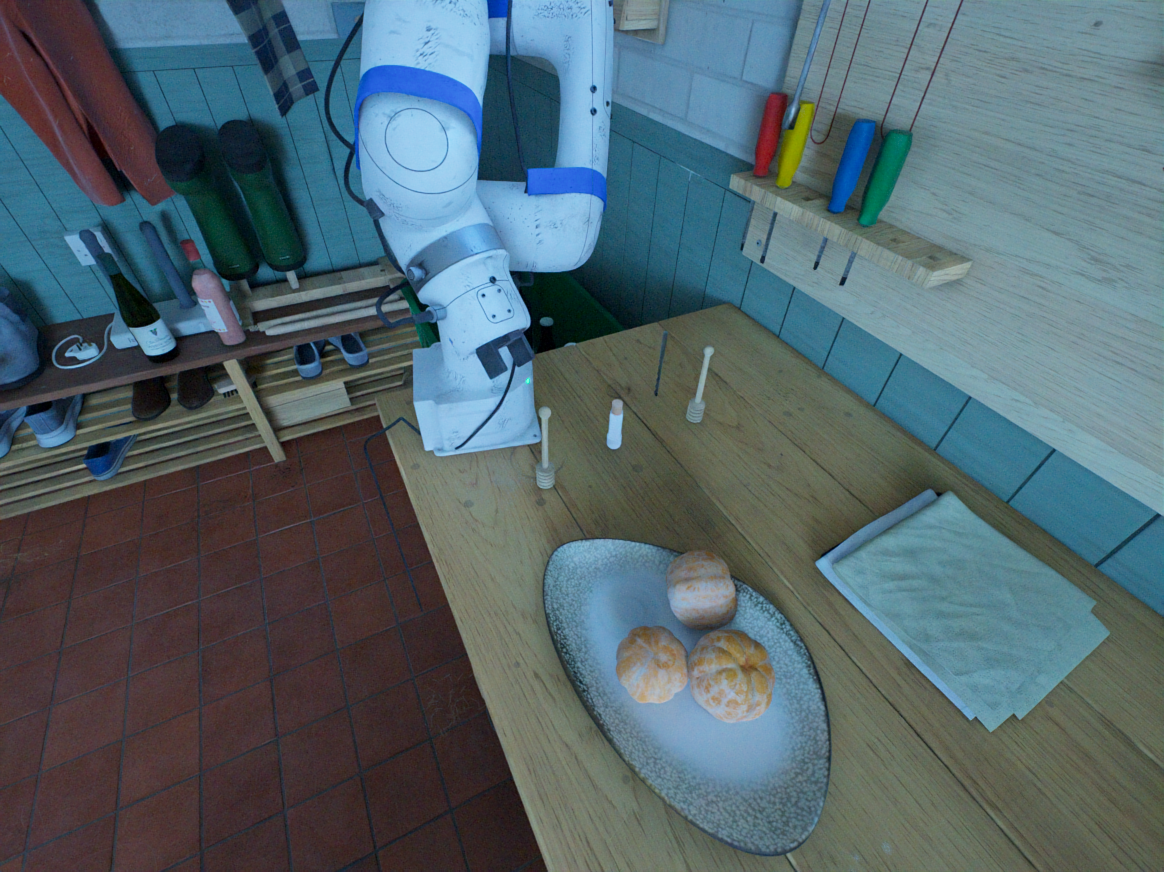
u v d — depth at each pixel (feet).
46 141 4.439
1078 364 1.642
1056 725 1.430
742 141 2.606
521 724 1.406
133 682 4.331
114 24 4.343
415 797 3.803
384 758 3.976
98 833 3.619
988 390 1.898
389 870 3.509
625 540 1.744
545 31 1.579
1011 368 1.811
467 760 3.977
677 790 1.265
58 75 4.124
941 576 1.702
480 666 1.513
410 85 1.050
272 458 6.147
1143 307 1.472
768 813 1.245
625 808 1.277
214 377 6.445
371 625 4.721
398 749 4.021
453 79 1.094
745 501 1.967
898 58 1.834
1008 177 1.657
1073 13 1.422
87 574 5.027
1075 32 1.429
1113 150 1.432
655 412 2.317
